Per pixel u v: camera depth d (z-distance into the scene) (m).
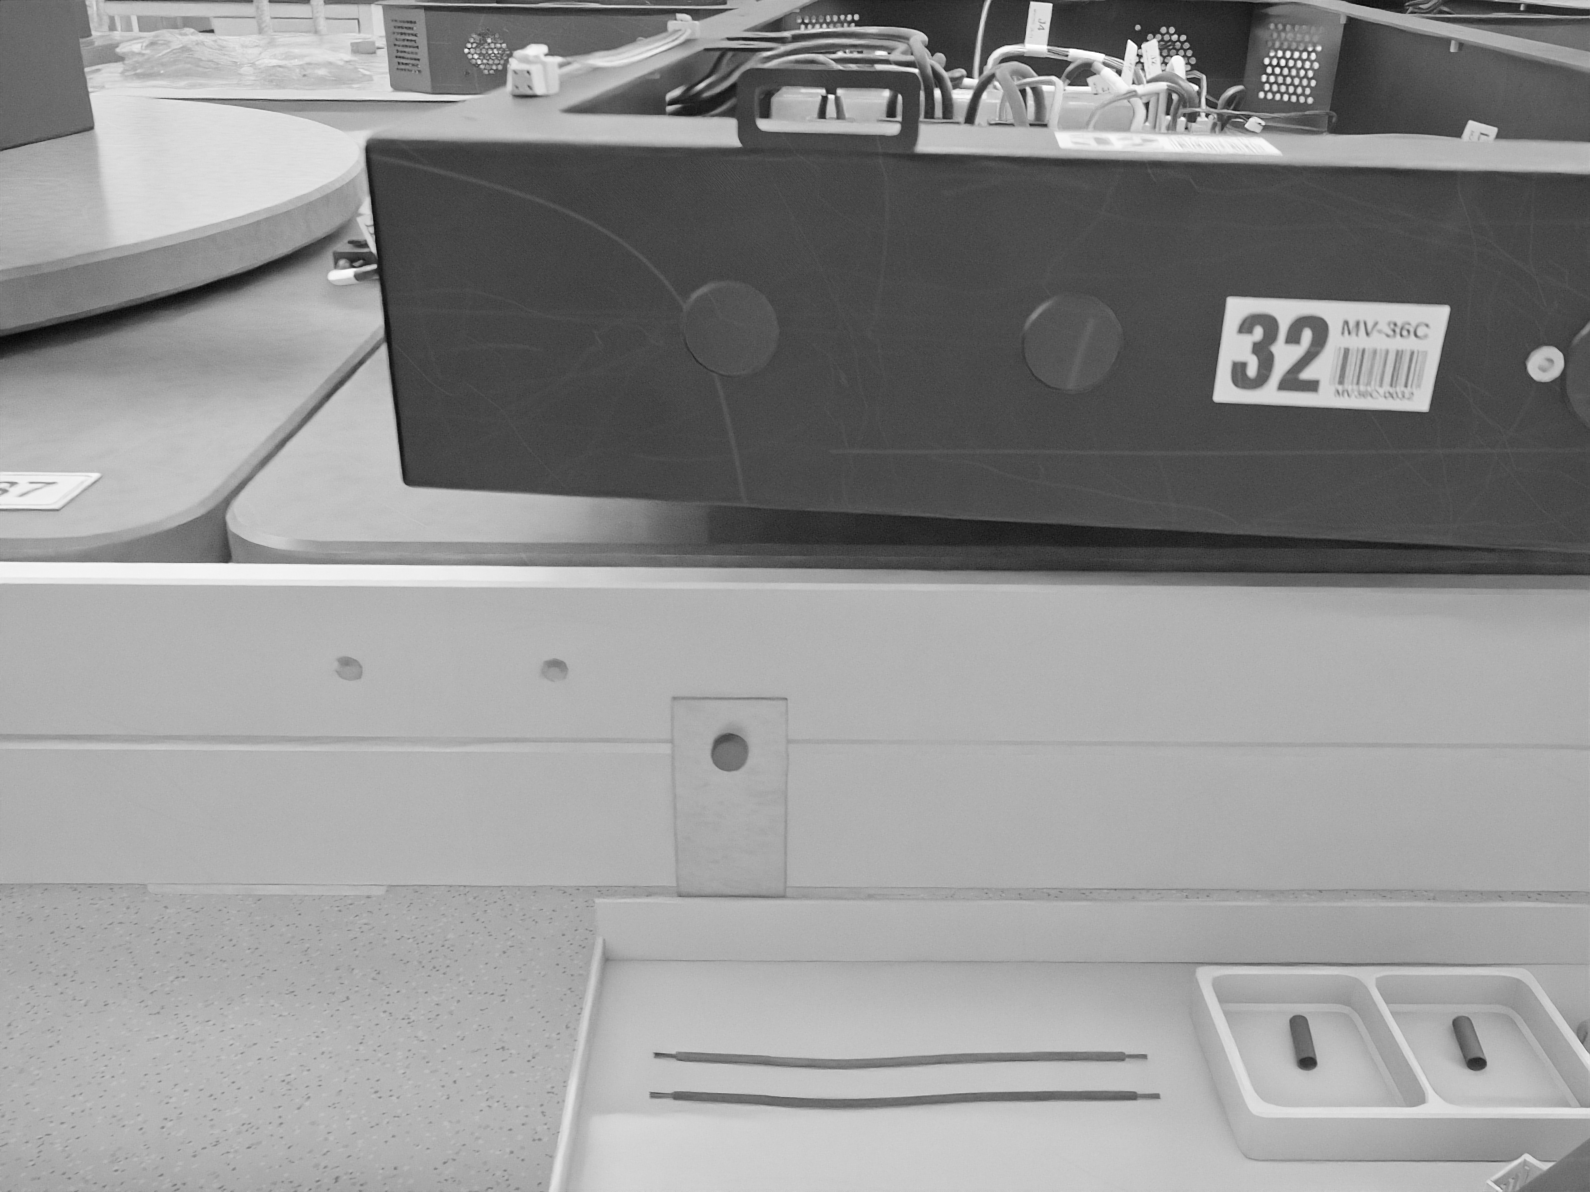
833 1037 0.492
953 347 0.369
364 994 1.433
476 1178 1.225
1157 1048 0.489
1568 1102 0.464
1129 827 0.509
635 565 0.481
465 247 0.373
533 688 0.482
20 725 0.486
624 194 0.362
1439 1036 0.491
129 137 1.051
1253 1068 0.476
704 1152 0.445
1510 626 0.475
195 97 1.641
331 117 1.690
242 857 0.511
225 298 0.781
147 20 9.418
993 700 0.485
